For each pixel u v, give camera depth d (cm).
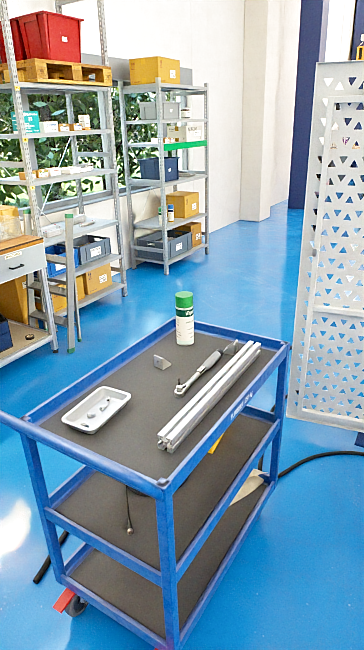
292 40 801.3
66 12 375.2
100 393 135.5
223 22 590.7
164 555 107.3
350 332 213.1
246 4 625.5
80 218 404.9
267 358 155.8
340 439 238.6
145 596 144.6
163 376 146.8
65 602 146.6
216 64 598.0
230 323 378.6
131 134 896.2
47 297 318.8
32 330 339.1
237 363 144.3
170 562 108.1
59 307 378.0
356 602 156.8
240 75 661.6
